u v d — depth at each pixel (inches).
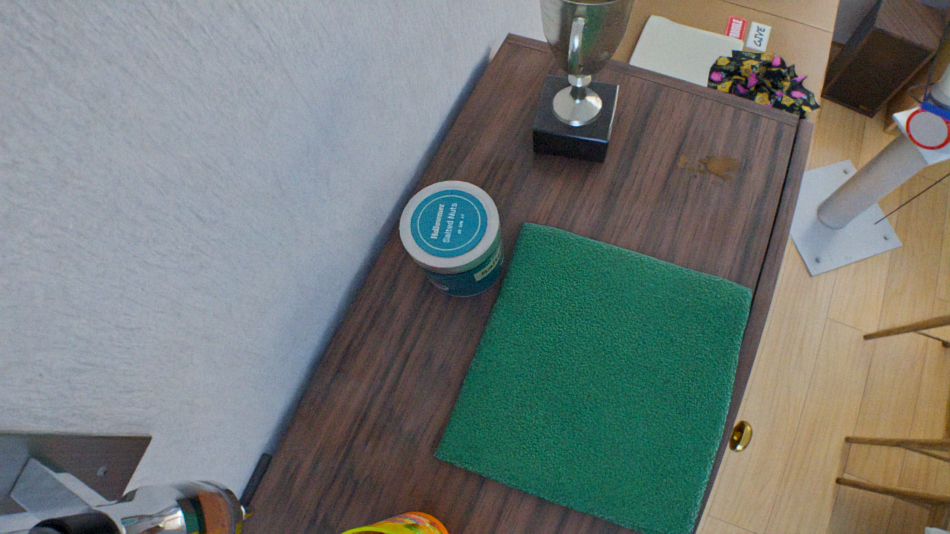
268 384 17.11
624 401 17.01
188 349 12.66
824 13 47.14
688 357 17.25
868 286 65.67
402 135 19.43
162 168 9.87
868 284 65.76
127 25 7.92
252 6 10.28
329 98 14.27
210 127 10.65
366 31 14.51
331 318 19.82
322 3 12.27
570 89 19.29
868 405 60.45
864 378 61.64
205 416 14.31
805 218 69.44
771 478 58.91
